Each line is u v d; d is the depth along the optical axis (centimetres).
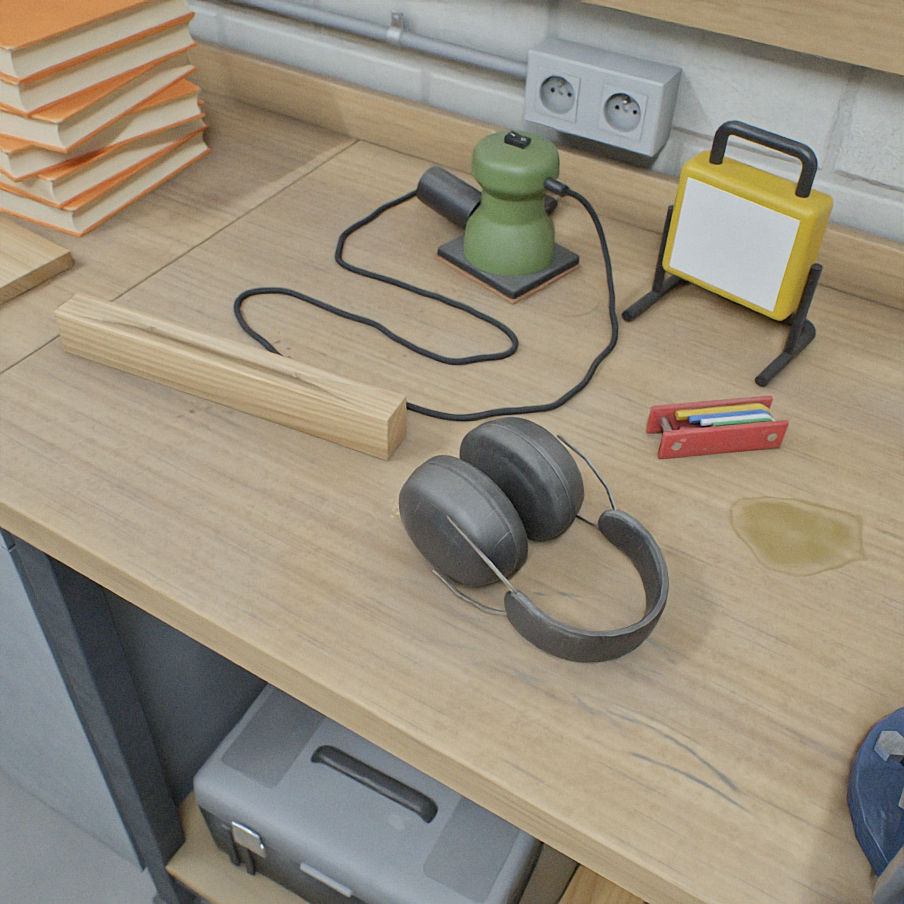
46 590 91.4
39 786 140.3
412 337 90.5
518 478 68.7
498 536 64.6
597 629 67.1
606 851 56.6
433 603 68.3
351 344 89.5
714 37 92.3
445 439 80.6
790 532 74.2
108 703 103.5
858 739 61.6
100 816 131.7
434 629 66.7
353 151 116.8
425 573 70.3
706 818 57.5
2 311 91.6
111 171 103.7
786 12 84.0
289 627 66.5
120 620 110.5
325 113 119.4
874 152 90.8
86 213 101.9
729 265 86.0
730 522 74.7
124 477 76.4
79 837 147.3
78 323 84.0
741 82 93.4
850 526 74.8
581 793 58.4
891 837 55.1
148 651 117.7
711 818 57.5
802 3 83.0
